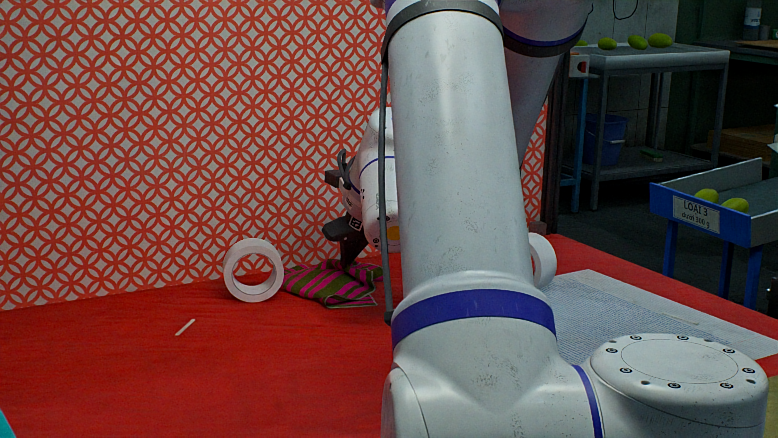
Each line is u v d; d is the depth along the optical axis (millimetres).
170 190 1956
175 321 1824
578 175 5572
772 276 4686
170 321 1823
